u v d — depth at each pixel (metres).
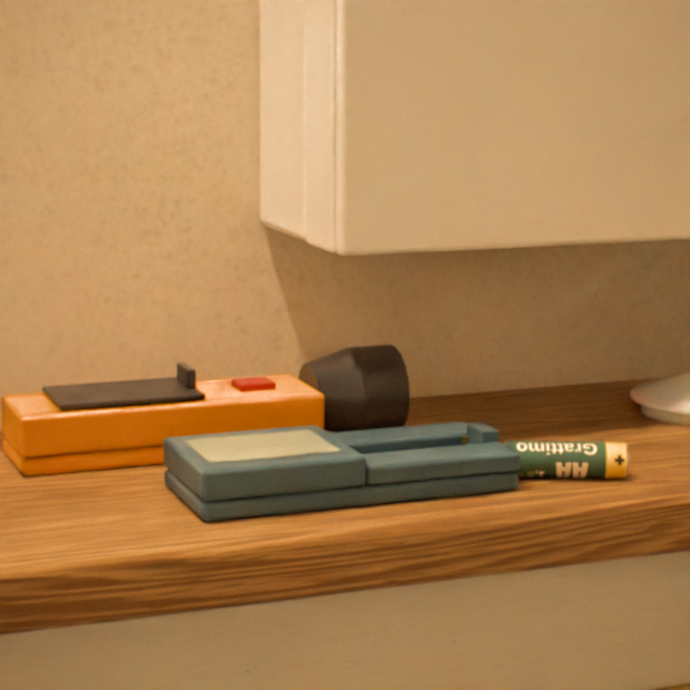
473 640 0.698
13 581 0.601
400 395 0.771
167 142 0.803
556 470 0.713
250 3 0.806
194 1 0.796
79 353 0.806
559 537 0.677
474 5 0.732
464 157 0.742
